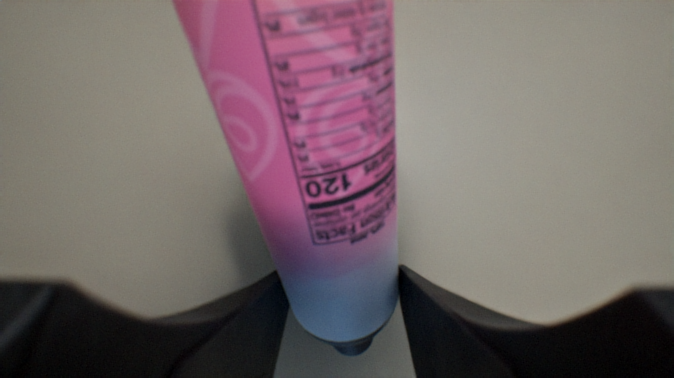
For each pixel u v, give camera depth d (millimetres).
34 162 164
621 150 159
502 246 168
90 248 171
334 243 85
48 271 173
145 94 158
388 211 92
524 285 171
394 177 91
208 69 63
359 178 76
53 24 153
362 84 64
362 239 88
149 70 156
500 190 163
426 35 152
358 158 73
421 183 163
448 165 162
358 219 83
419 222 166
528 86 155
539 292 171
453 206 165
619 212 164
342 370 180
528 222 166
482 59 154
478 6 150
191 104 159
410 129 159
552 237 167
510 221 166
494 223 166
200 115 159
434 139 160
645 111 156
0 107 160
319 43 55
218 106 69
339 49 57
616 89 155
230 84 61
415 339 107
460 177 162
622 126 158
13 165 164
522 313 173
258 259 170
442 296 87
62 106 159
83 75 157
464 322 68
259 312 90
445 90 156
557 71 154
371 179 79
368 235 89
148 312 176
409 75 155
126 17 153
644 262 168
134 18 153
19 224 169
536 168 161
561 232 166
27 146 163
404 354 178
